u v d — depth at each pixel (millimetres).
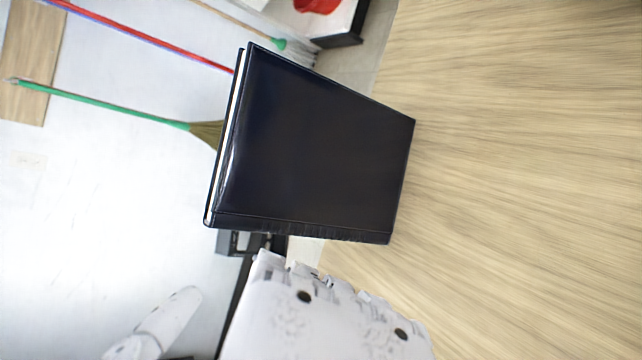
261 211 277
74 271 1612
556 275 250
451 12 374
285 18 1823
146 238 1758
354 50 1755
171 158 1729
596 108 250
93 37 1436
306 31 1903
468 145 326
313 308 113
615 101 242
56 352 1657
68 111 1450
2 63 1291
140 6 1501
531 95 289
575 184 251
